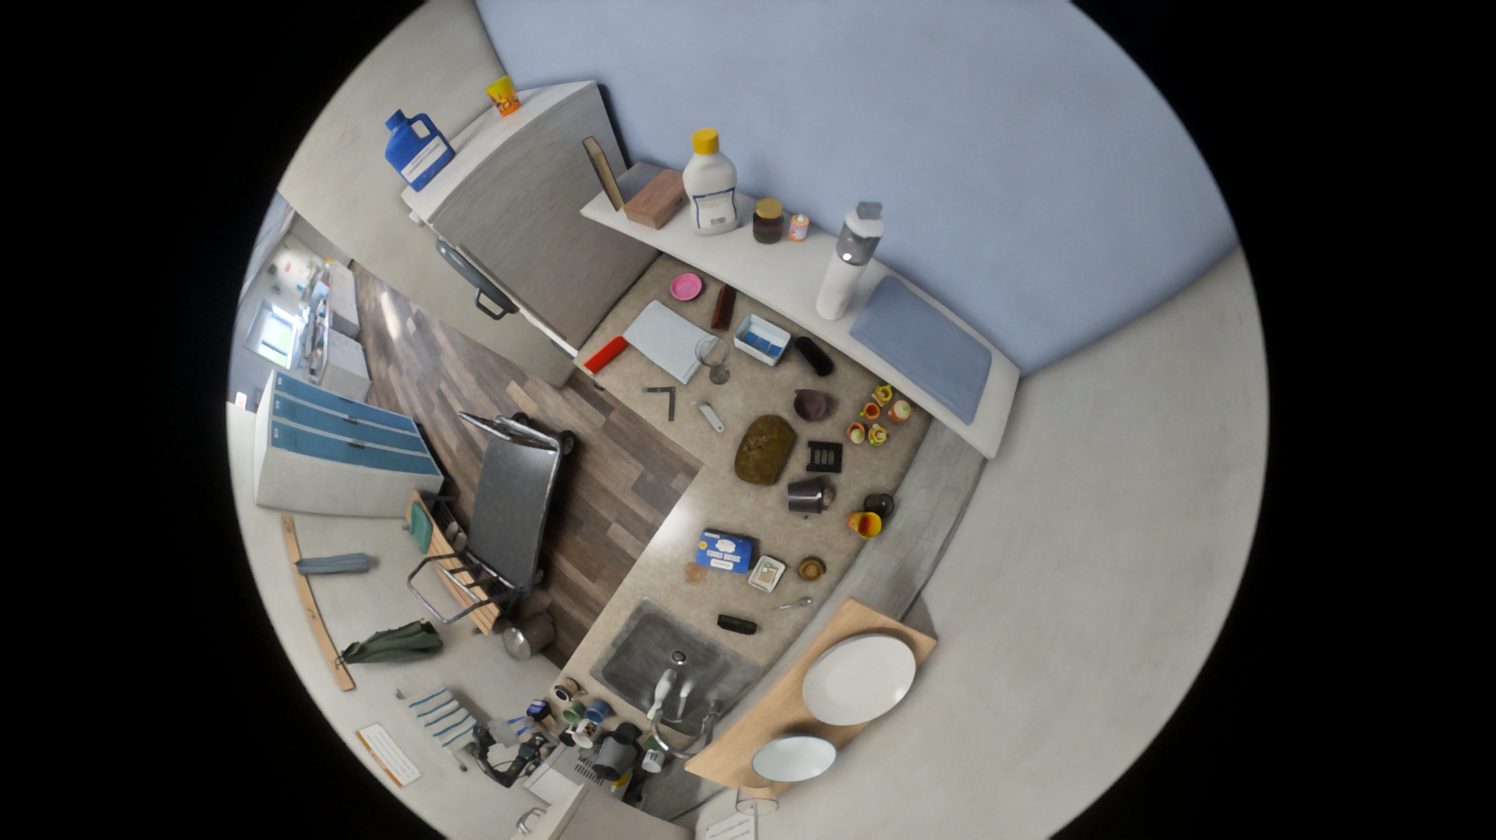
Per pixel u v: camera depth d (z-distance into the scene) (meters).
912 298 0.621
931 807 0.120
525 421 1.954
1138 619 0.091
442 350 2.191
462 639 1.095
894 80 0.267
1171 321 0.154
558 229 0.739
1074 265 0.312
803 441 1.072
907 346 0.597
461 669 0.889
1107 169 0.134
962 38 0.132
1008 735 0.145
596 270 0.998
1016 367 0.611
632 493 1.920
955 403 0.570
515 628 1.377
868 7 0.156
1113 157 0.109
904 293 0.623
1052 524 0.331
